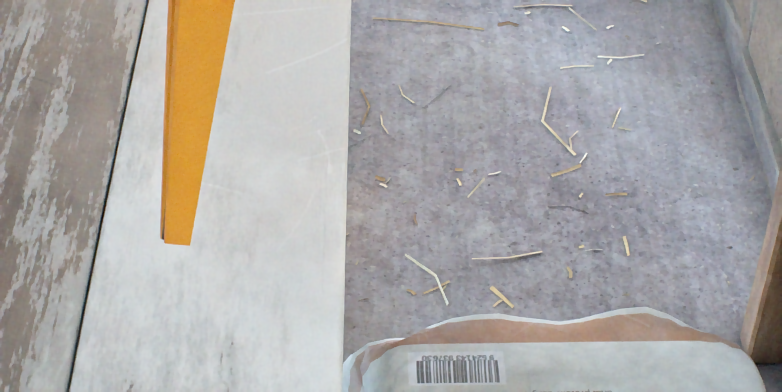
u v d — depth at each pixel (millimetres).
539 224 2005
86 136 785
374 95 2201
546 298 1899
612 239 1989
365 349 1517
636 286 1923
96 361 665
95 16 868
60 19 864
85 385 654
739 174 2103
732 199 2061
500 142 2132
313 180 764
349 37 863
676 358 1471
